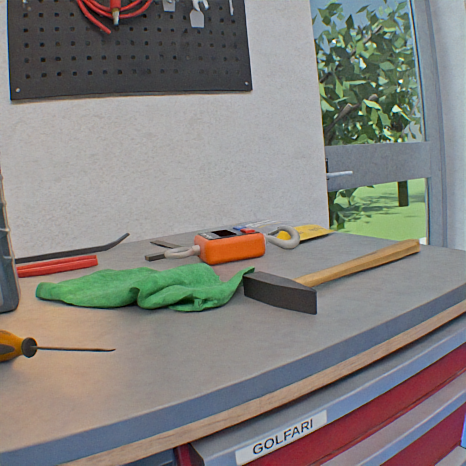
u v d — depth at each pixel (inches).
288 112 49.44
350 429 17.72
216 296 18.85
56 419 10.58
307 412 14.78
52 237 37.36
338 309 17.45
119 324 17.96
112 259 31.96
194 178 44.13
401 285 19.49
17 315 19.81
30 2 33.51
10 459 9.11
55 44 35.22
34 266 29.83
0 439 9.49
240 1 44.35
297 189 51.00
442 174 79.73
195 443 13.49
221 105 44.96
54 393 12.05
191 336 16.13
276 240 29.77
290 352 13.97
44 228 36.92
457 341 19.60
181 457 13.46
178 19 40.98
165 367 13.64
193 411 11.71
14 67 33.62
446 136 78.88
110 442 10.48
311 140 51.51
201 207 44.81
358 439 18.16
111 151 39.51
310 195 52.09
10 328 17.96
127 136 40.16
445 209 81.16
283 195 50.02
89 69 37.10
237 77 45.02
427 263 22.62
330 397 15.60
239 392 12.46
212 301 18.97
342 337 14.66
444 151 79.65
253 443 13.48
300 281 19.54
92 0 35.93
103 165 39.24
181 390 12.05
